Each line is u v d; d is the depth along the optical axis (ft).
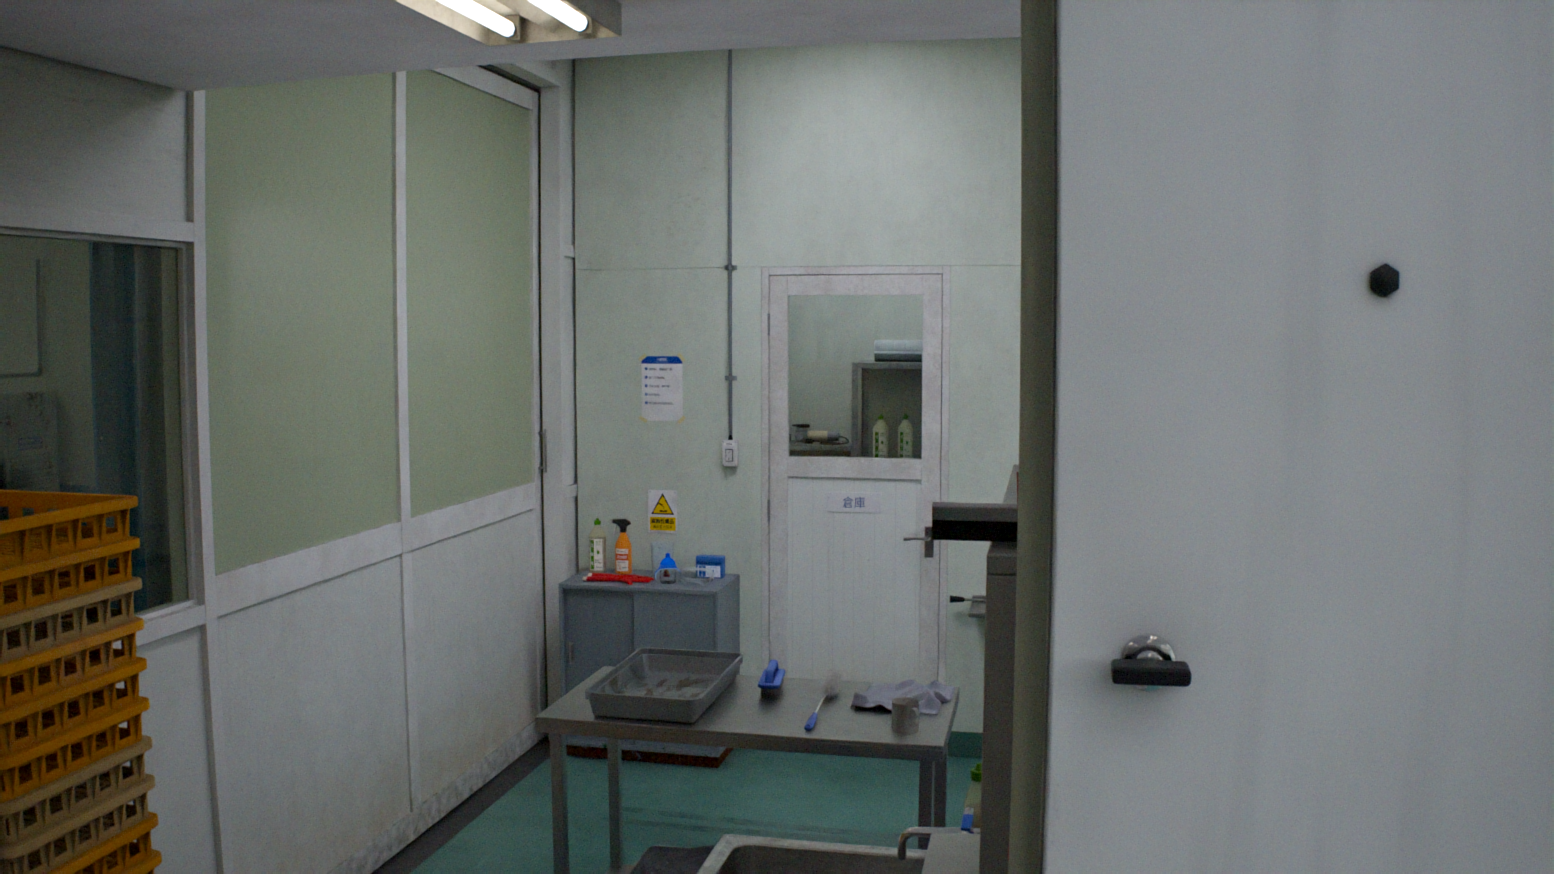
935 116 19.217
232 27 8.731
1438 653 2.062
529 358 20.059
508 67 18.314
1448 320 2.020
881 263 19.570
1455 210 2.004
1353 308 2.054
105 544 7.024
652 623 19.383
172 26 8.597
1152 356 2.134
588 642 19.718
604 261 20.551
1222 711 2.151
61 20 8.204
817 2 8.451
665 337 20.420
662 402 20.507
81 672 6.822
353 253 14.822
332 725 14.457
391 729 15.825
